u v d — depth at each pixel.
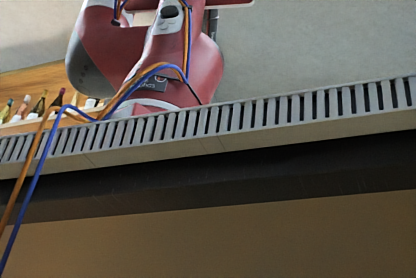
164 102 0.718
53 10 2.930
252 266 0.825
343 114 0.480
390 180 0.499
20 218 0.483
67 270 0.910
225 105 0.536
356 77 3.159
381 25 2.818
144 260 0.843
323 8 2.758
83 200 0.586
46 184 0.610
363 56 3.014
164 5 0.876
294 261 0.796
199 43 0.850
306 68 3.133
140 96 0.719
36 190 0.609
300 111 0.503
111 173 0.587
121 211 0.600
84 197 0.580
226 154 0.549
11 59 3.292
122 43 0.924
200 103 0.769
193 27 0.857
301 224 0.695
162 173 0.562
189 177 0.546
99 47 0.931
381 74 3.120
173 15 0.848
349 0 2.702
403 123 0.474
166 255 0.819
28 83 3.399
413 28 2.816
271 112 0.510
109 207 0.594
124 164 0.588
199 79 0.786
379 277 0.818
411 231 0.685
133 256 0.834
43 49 3.193
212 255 0.804
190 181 0.542
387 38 2.888
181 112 0.551
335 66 3.098
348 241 0.724
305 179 0.510
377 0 2.687
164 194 0.559
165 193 0.557
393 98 0.476
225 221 0.707
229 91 3.362
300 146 0.523
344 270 0.807
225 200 0.558
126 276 0.909
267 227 0.711
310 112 0.494
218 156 0.551
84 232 0.775
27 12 2.959
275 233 0.723
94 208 0.599
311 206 0.653
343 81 3.197
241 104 0.534
